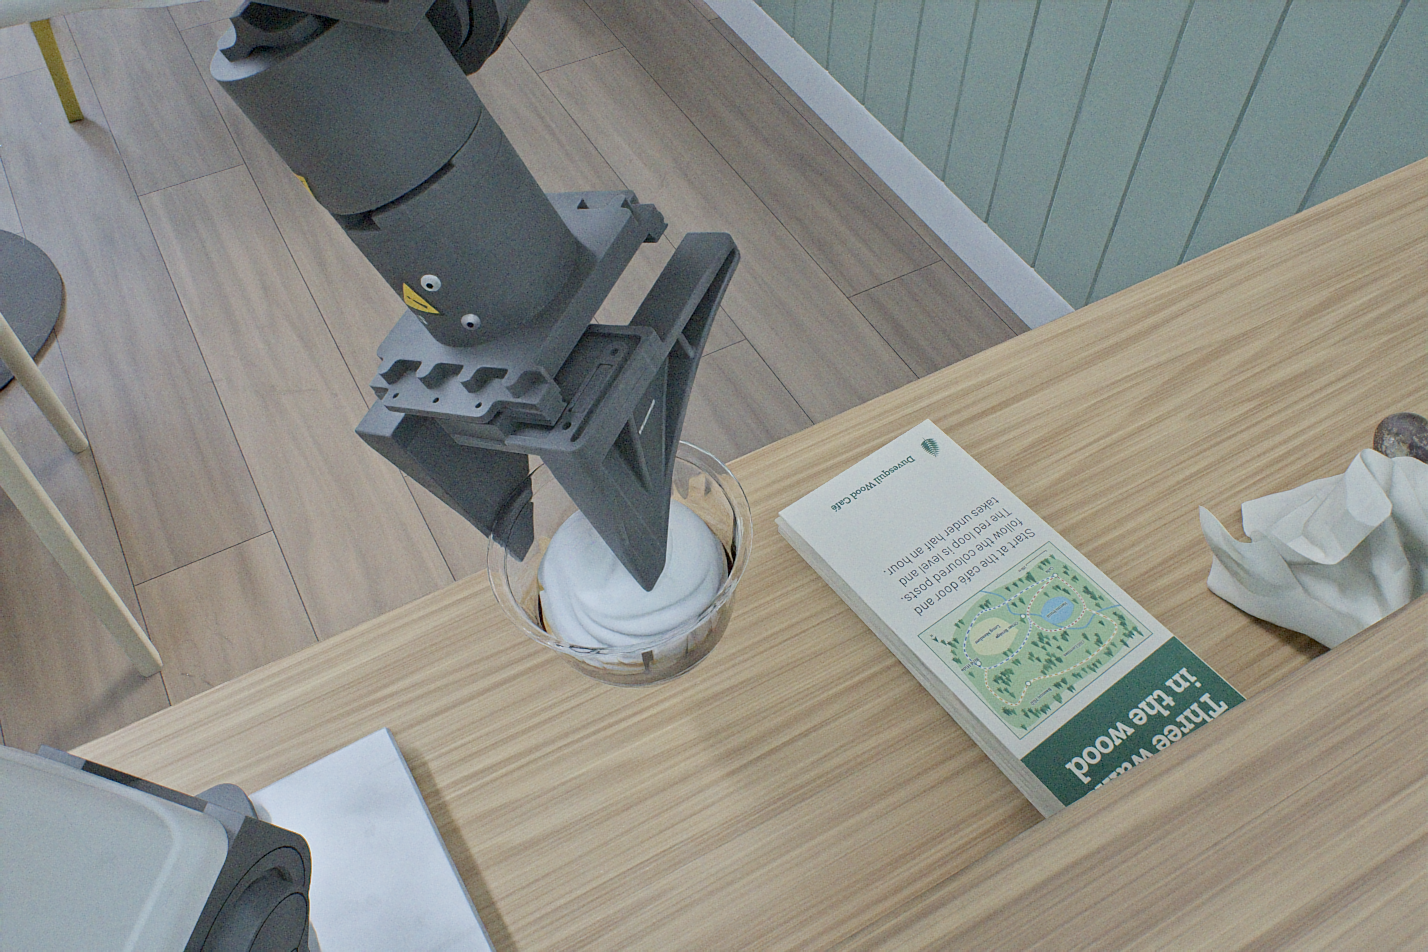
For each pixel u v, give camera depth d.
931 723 0.530
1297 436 0.632
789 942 0.472
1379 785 0.330
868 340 1.778
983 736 0.512
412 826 0.481
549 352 0.362
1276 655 0.552
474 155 0.341
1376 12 1.113
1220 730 0.340
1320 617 0.522
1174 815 0.324
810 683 0.542
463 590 0.571
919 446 0.597
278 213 1.944
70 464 1.628
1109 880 0.313
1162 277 0.705
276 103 0.312
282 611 1.489
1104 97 1.470
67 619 1.480
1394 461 0.587
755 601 0.568
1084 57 1.474
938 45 1.727
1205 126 1.347
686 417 1.685
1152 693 0.515
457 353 0.378
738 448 1.651
